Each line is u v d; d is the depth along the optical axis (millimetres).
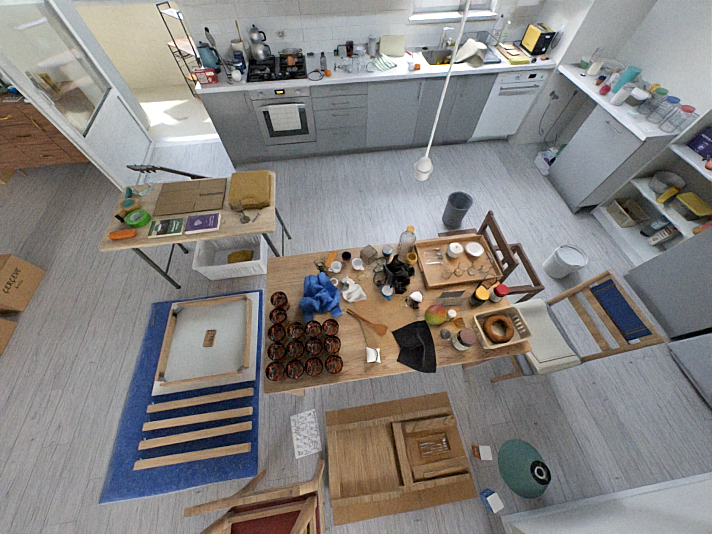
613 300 1419
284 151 3082
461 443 1753
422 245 1657
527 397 1900
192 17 2413
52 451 1731
